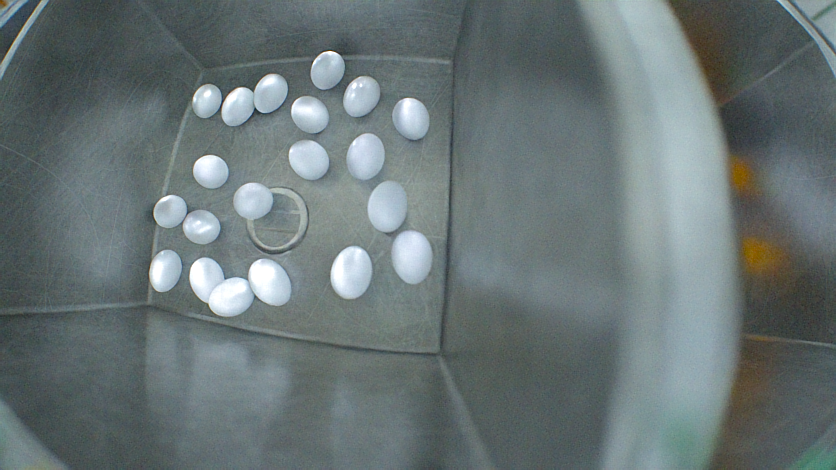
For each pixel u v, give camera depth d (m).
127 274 0.265
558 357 0.072
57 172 0.154
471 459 0.111
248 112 0.325
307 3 0.265
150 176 0.299
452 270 0.273
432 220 0.324
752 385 0.112
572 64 0.071
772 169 0.207
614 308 0.052
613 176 0.056
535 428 0.075
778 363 0.125
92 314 0.190
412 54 0.354
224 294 0.266
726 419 0.090
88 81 0.169
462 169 0.258
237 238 0.319
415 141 0.340
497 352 0.124
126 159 0.253
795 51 0.127
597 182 0.062
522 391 0.091
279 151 0.338
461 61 0.291
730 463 0.056
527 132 0.109
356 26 0.306
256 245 0.316
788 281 0.176
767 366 0.130
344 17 0.291
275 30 0.303
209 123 0.346
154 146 0.298
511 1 0.121
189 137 0.343
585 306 0.063
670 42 0.060
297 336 0.300
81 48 0.145
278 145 0.339
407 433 0.135
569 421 0.059
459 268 0.239
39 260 0.136
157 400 0.109
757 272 0.233
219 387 0.149
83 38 0.142
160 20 0.240
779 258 0.196
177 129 0.338
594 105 0.062
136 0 0.191
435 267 0.316
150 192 0.302
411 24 0.301
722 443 0.072
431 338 0.303
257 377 0.180
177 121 0.334
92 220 0.209
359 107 0.313
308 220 0.322
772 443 0.051
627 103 0.055
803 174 0.155
